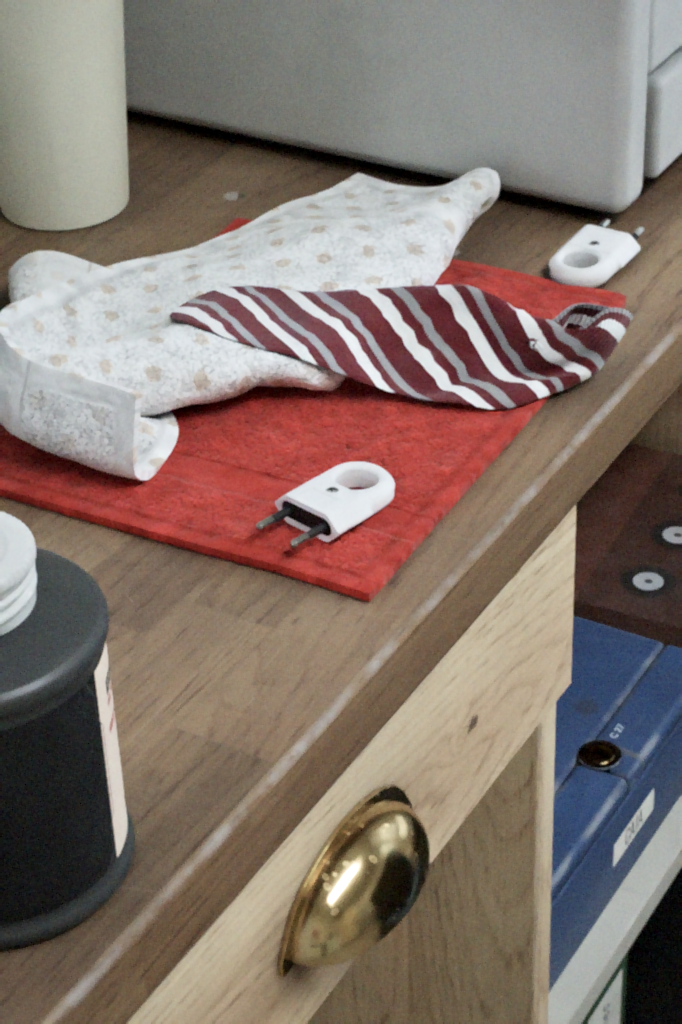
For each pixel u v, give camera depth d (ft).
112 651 2.710
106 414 2.933
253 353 3.111
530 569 3.154
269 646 2.707
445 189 3.545
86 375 3.037
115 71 3.594
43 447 2.988
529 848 3.701
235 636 2.726
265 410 3.149
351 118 3.780
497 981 3.919
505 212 3.690
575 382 3.180
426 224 3.408
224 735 2.566
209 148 3.951
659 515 5.284
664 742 4.437
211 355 3.096
